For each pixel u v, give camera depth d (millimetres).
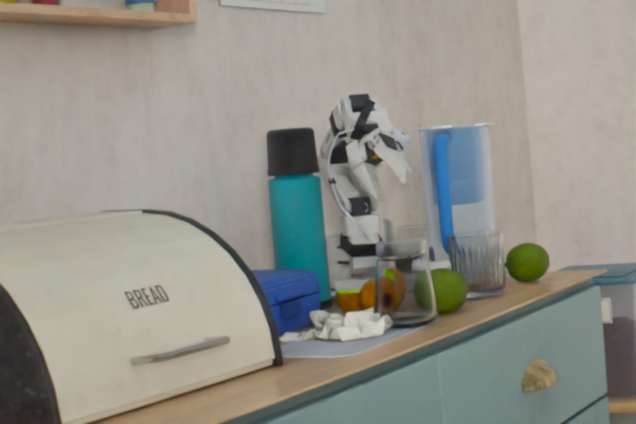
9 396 1091
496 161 2767
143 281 1267
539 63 2929
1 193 1477
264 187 1985
